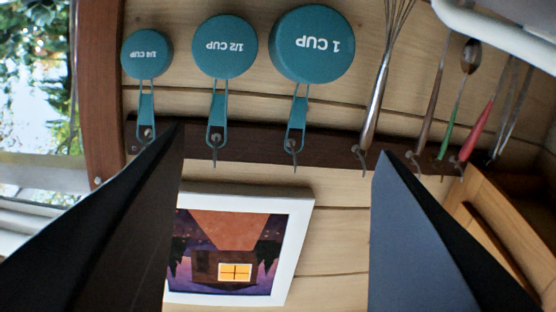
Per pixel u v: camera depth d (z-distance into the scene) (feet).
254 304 1.769
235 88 1.176
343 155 1.334
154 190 0.194
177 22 1.007
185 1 0.970
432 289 0.168
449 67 1.228
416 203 0.205
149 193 0.185
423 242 0.189
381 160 0.272
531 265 0.915
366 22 1.093
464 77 1.146
